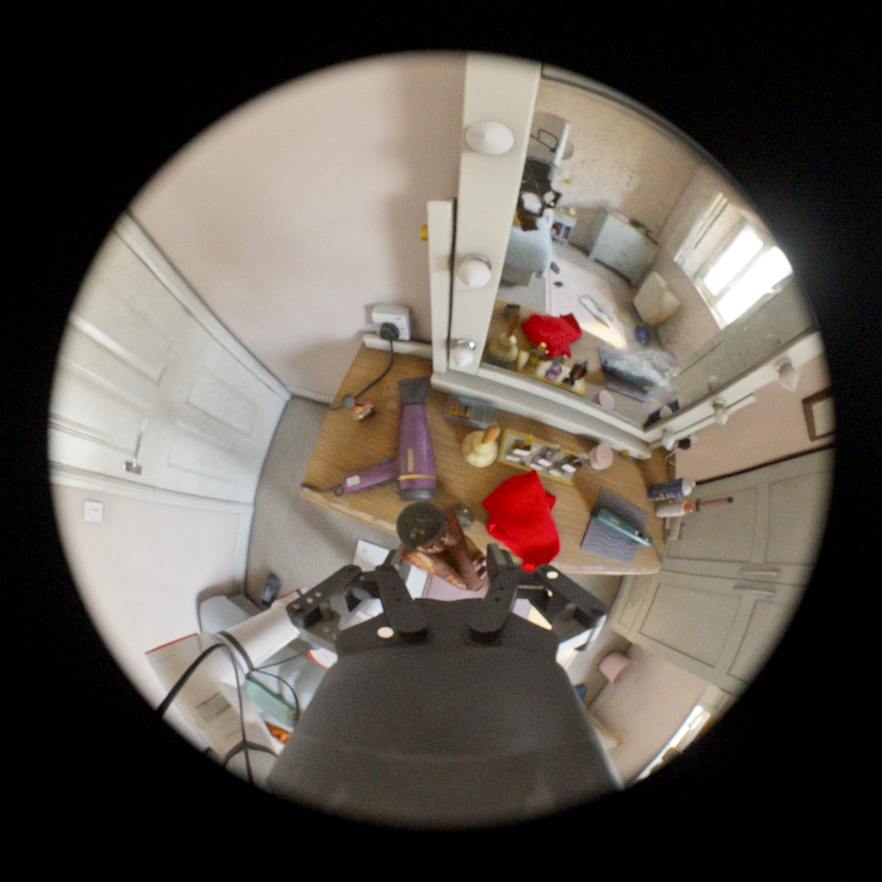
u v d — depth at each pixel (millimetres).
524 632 63
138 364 231
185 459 610
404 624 63
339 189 179
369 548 1180
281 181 123
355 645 55
